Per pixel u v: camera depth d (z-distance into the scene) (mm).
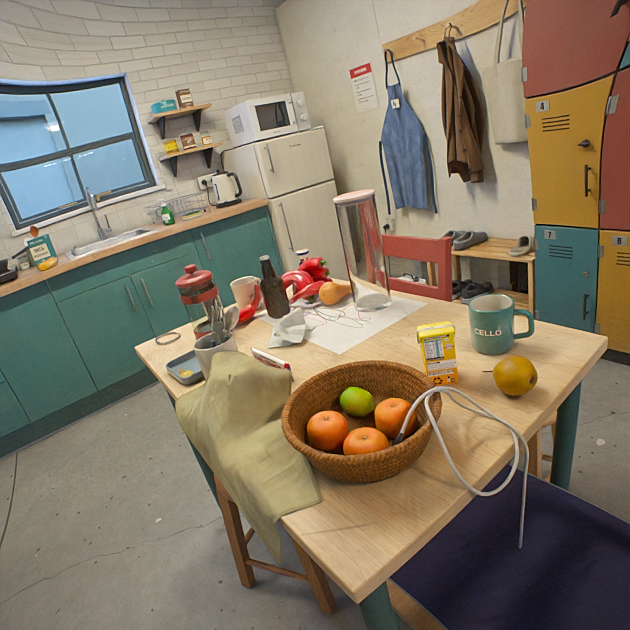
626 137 1361
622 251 1504
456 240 2307
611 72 1342
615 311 1616
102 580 1291
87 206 2648
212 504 1538
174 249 2407
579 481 1237
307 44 2894
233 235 2602
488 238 2370
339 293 1122
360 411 636
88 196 2492
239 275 2682
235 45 2894
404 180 2657
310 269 1284
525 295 2316
